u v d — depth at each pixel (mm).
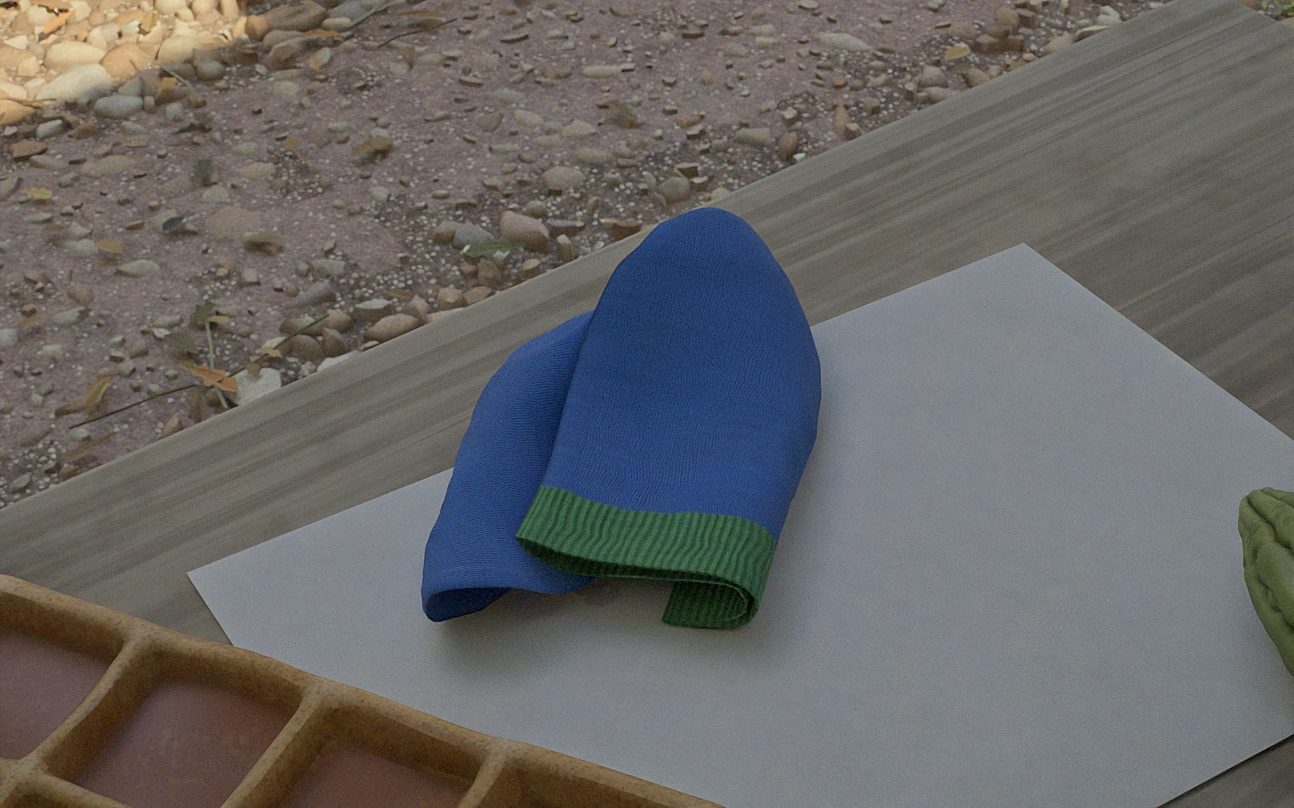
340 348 2057
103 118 2412
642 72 2438
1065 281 575
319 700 394
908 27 2503
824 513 504
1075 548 492
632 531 482
